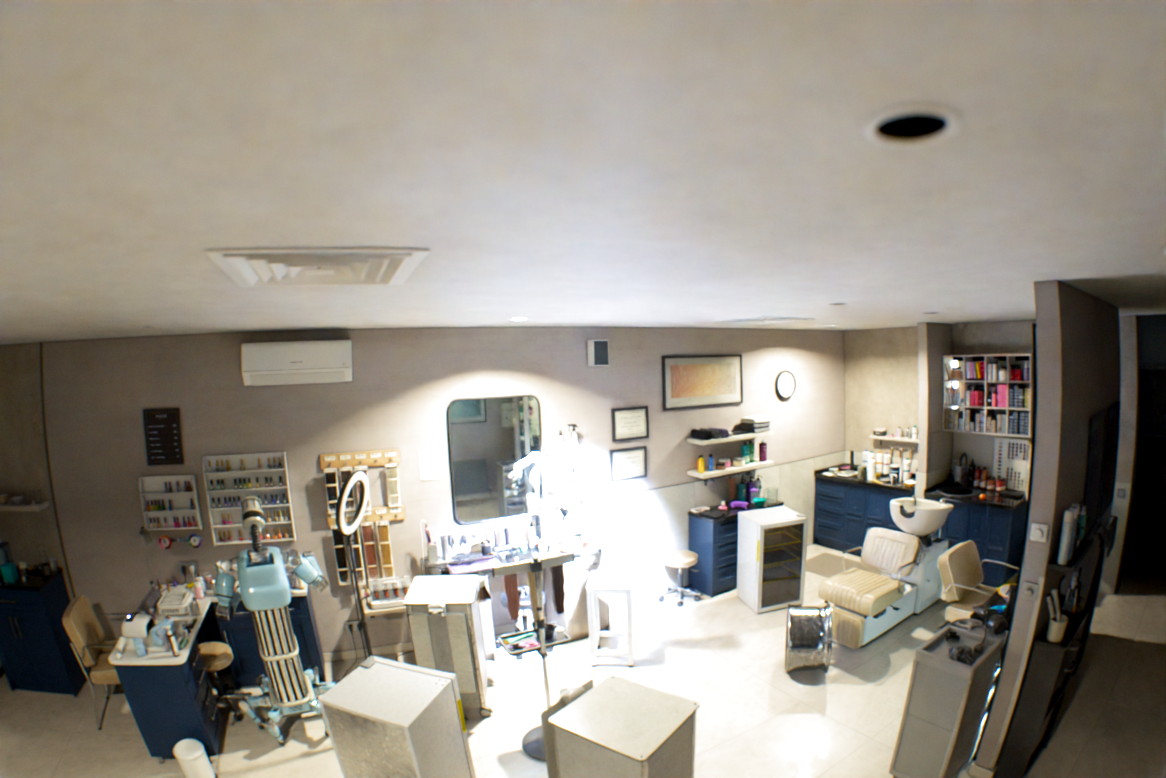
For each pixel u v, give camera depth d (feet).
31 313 4.414
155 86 1.199
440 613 9.307
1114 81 1.238
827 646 10.443
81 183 1.666
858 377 20.268
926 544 13.314
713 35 1.451
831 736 8.564
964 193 2.851
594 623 12.119
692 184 2.980
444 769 6.345
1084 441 6.961
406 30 1.307
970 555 10.762
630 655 12.010
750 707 9.970
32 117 1.000
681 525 16.747
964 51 1.347
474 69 1.599
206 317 7.394
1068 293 6.282
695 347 16.996
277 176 2.271
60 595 7.313
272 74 1.374
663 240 4.465
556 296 8.065
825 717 9.228
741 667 11.676
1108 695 7.012
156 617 7.667
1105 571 11.353
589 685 7.166
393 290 6.493
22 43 0.652
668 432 16.497
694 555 15.806
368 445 12.140
